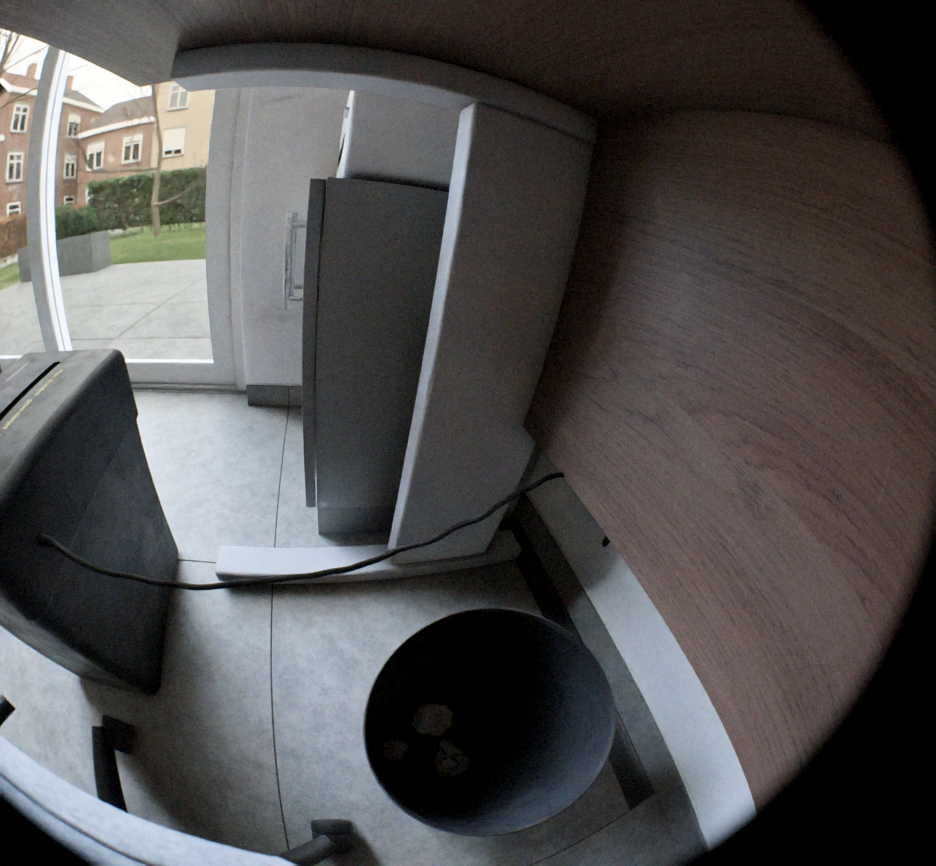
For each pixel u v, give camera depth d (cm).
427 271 41.2
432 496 45.8
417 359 47.0
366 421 50.4
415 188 35.9
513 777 18.9
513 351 36.7
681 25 6.1
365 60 20.0
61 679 21.3
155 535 41.7
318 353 43.9
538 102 23.3
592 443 29.7
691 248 18.0
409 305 43.0
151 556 38.8
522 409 41.1
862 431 5.3
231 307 90.9
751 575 11.4
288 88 59.3
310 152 68.6
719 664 10.8
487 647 30.0
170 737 22.4
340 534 62.4
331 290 40.3
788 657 5.5
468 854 11.9
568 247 31.7
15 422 18.9
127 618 27.3
